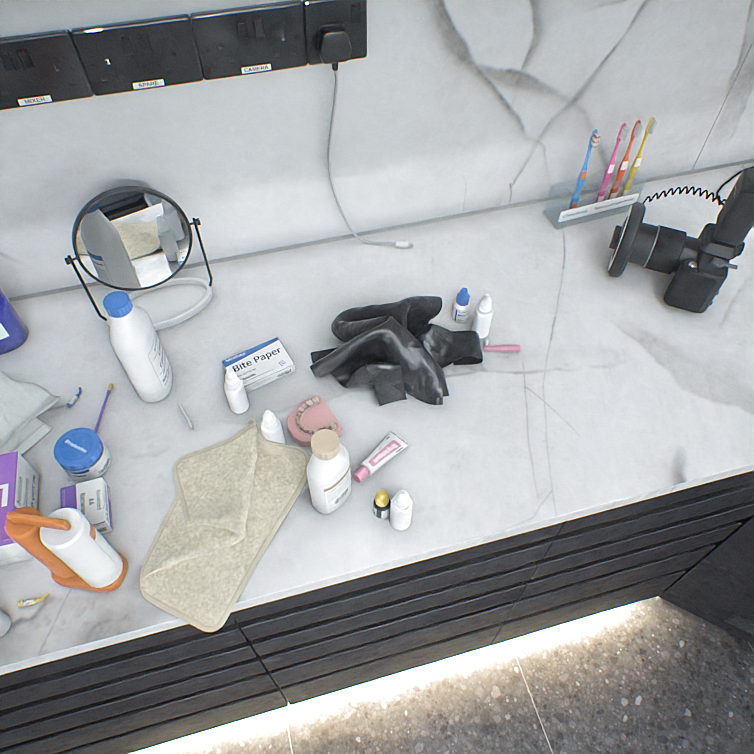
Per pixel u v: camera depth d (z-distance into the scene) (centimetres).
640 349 103.0
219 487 88.0
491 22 93.1
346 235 118.0
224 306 108.5
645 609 172.8
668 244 103.8
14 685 92.0
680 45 104.8
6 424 93.5
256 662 111.9
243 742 154.7
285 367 98.5
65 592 80.6
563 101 107.4
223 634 94.6
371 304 108.7
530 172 117.9
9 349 102.0
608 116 112.5
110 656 89.0
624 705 159.3
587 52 101.2
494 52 97.0
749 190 91.5
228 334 104.9
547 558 113.4
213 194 103.6
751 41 107.9
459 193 117.4
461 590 110.3
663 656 165.9
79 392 97.6
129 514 86.7
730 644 167.6
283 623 98.2
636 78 107.7
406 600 107.6
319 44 86.9
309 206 110.6
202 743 154.6
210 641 95.6
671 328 105.6
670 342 103.8
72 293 110.3
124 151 93.8
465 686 161.8
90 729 118.0
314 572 82.1
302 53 88.4
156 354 91.5
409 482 89.4
